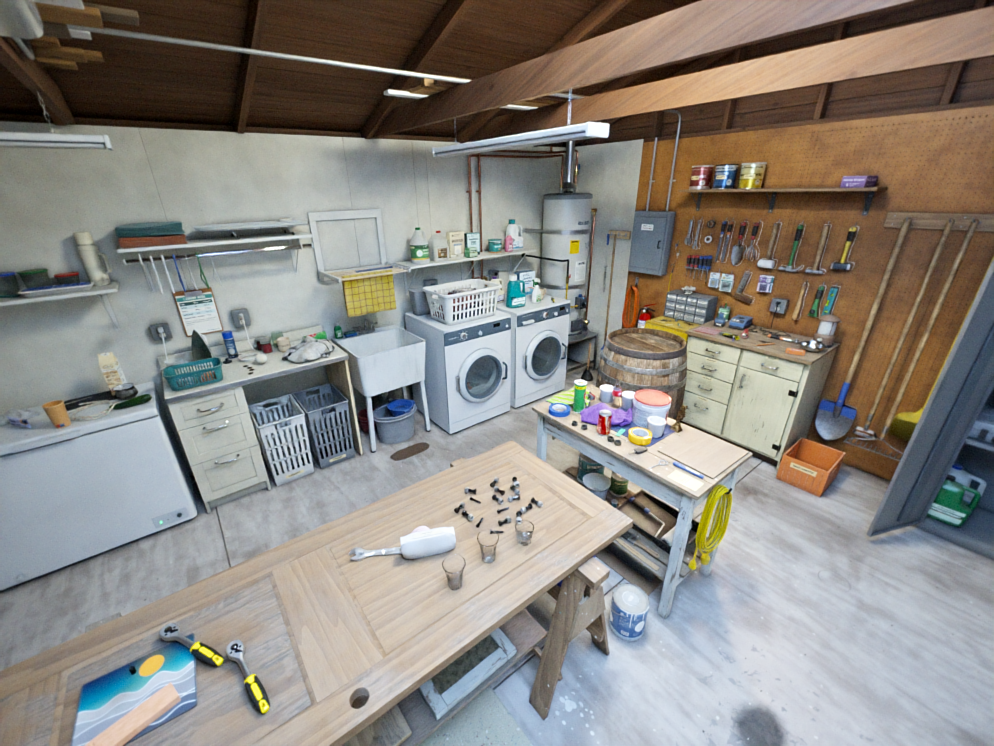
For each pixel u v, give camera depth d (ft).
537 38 8.482
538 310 12.593
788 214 10.064
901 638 6.478
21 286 7.812
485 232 13.604
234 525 9.003
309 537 5.438
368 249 11.490
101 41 6.245
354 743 4.661
